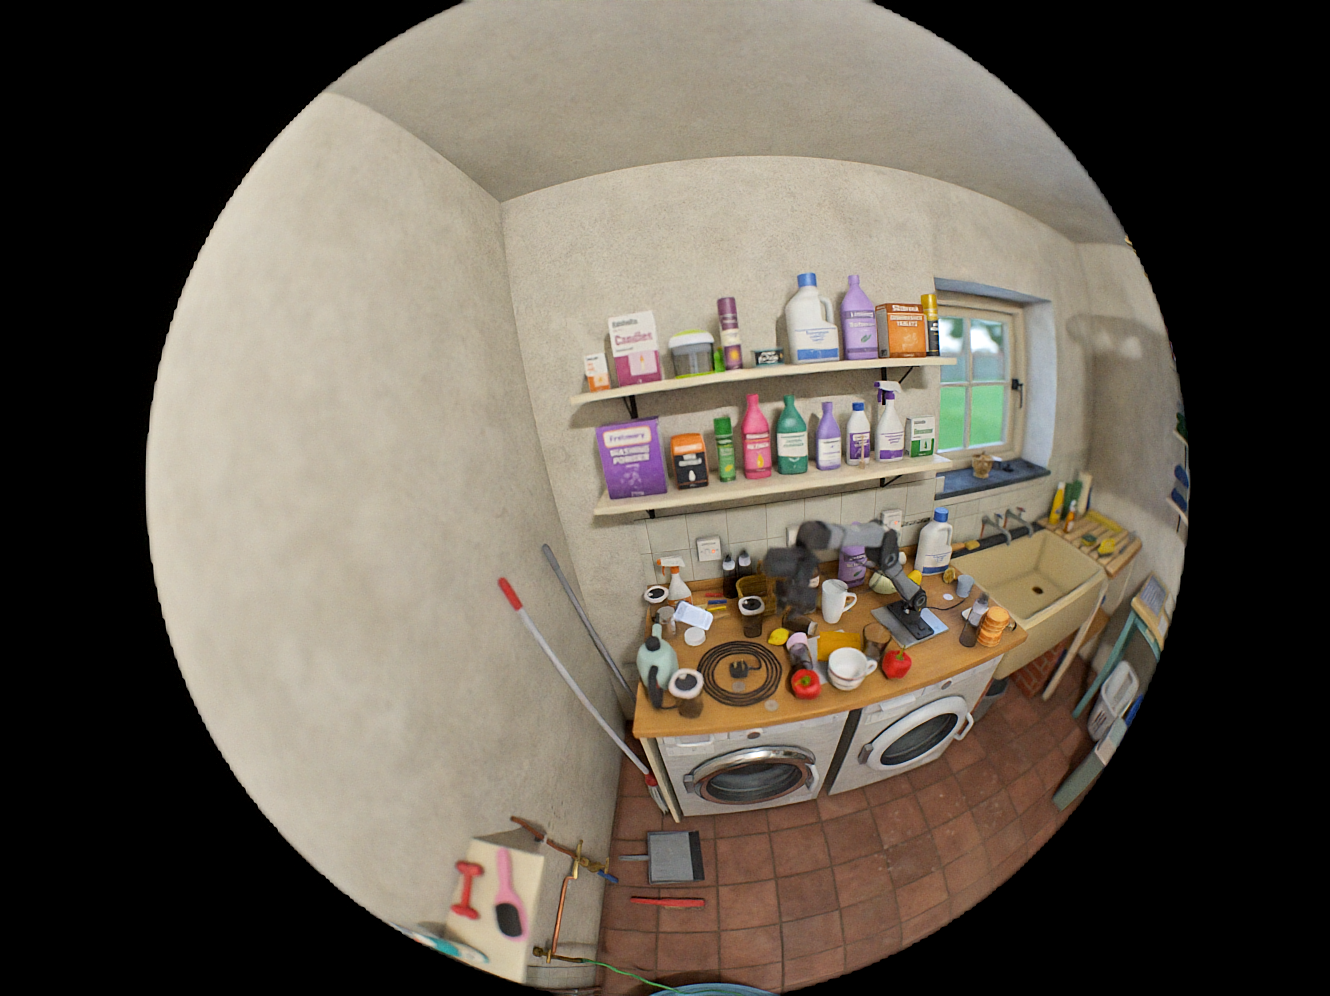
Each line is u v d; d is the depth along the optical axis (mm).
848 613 1055
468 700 577
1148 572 491
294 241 231
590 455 1186
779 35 276
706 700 843
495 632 738
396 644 439
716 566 1307
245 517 213
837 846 812
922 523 1229
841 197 862
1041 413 1137
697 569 1314
